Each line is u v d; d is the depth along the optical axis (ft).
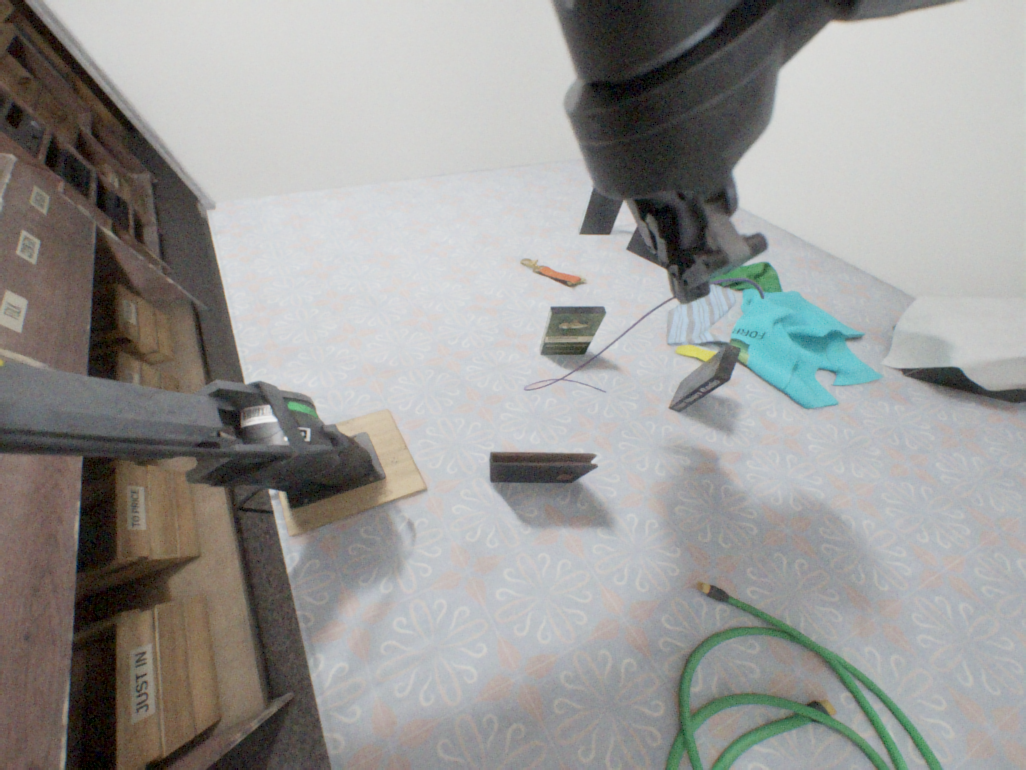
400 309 1.786
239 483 0.737
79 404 0.497
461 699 0.904
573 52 0.382
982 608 1.091
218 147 2.083
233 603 3.032
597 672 0.951
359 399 1.445
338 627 0.982
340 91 2.059
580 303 1.885
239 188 2.314
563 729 0.880
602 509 1.219
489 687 0.921
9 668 1.512
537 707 0.902
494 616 1.016
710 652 0.990
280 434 0.794
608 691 0.928
